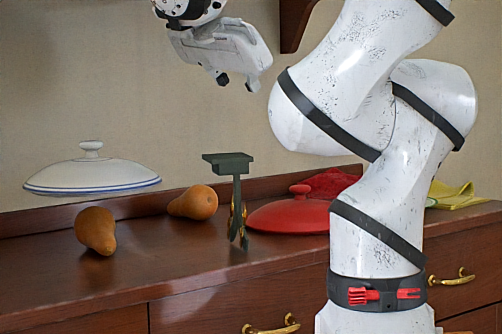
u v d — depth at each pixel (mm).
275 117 1022
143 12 1717
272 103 1027
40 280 1266
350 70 981
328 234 1531
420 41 965
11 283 1253
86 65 1651
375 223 1028
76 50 1635
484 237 1720
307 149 1025
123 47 1696
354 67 979
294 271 1420
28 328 1142
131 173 1367
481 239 1715
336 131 1003
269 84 1926
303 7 1863
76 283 1245
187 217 1720
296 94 997
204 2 1207
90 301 1179
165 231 1591
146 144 1746
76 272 1308
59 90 1621
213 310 1326
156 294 1243
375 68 973
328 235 1522
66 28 1619
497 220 1719
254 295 1373
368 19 958
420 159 1037
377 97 1000
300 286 1431
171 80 1770
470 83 1061
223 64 1417
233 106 1871
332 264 1082
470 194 1806
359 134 1016
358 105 992
